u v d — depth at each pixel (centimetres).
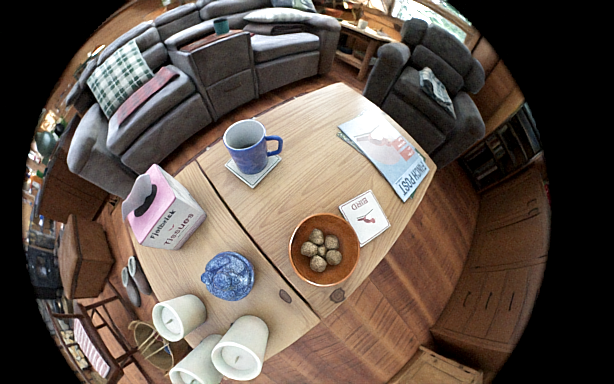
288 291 29.7
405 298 69.3
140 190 19.4
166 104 54.9
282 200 34.5
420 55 52.2
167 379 49.1
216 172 36.3
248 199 34.5
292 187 35.4
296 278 30.4
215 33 48.5
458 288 64.2
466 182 93.1
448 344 43.4
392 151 38.3
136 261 70.5
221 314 27.9
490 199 69.1
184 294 28.6
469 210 84.9
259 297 29.3
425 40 38.0
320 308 28.7
